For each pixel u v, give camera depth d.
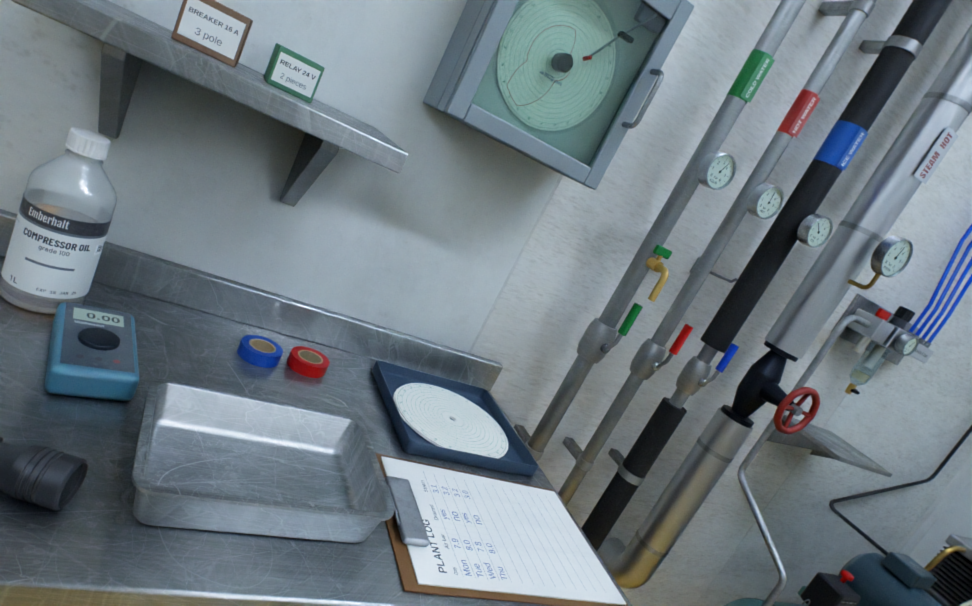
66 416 0.603
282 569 0.554
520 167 1.093
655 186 1.209
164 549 0.515
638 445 1.392
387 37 0.927
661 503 1.502
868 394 1.769
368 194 1.020
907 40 1.135
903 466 2.015
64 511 0.504
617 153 1.148
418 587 0.610
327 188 0.992
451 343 1.202
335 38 0.904
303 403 0.832
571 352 1.317
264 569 0.545
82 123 0.842
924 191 1.484
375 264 1.077
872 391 1.769
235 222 0.966
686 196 1.117
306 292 1.055
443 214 1.081
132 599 0.472
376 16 0.910
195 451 0.639
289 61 0.762
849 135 1.183
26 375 0.630
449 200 1.073
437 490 0.781
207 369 0.798
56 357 0.624
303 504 0.571
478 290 1.172
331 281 1.062
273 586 0.533
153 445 0.618
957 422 2.013
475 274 1.154
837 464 1.871
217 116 0.894
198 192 0.929
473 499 0.801
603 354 1.199
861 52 1.243
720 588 1.945
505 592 0.663
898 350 1.537
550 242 1.181
